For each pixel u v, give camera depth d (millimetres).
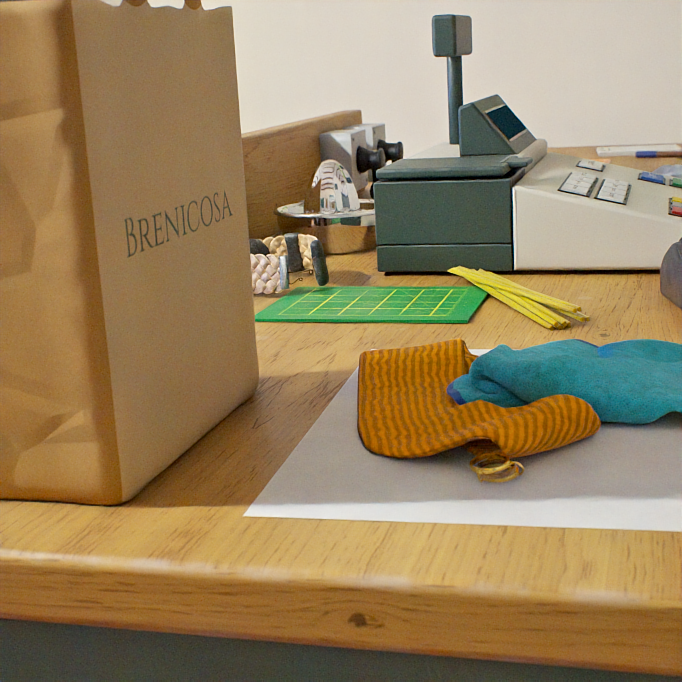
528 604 467
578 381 659
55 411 572
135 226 583
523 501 554
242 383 729
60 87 528
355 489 581
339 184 1276
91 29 532
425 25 2468
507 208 1082
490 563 490
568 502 549
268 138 1396
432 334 888
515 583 471
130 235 577
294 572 495
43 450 579
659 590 458
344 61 2531
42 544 536
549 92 2434
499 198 1082
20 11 526
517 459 610
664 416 666
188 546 524
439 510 549
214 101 682
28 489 586
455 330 897
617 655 462
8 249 558
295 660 525
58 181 540
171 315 624
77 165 535
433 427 653
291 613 497
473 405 664
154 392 608
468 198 1090
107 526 552
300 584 493
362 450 637
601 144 2431
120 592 517
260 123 2615
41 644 560
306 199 1296
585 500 551
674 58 2354
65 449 576
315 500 569
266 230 1393
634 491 558
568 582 469
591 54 2394
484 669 501
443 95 2493
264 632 503
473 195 1088
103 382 560
